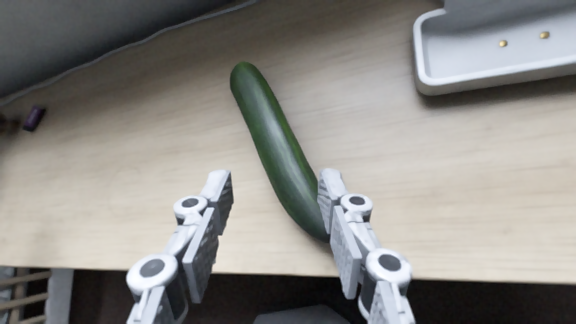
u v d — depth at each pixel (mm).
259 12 300
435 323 724
